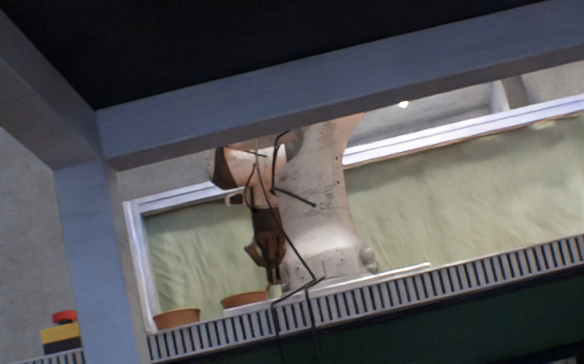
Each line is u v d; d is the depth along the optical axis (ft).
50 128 2.572
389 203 10.417
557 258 5.724
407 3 2.652
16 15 2.309
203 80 2.836
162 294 10.448
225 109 2.822
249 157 8.403
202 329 5.840
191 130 2.820
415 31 2.812
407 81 2.782
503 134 10.444
